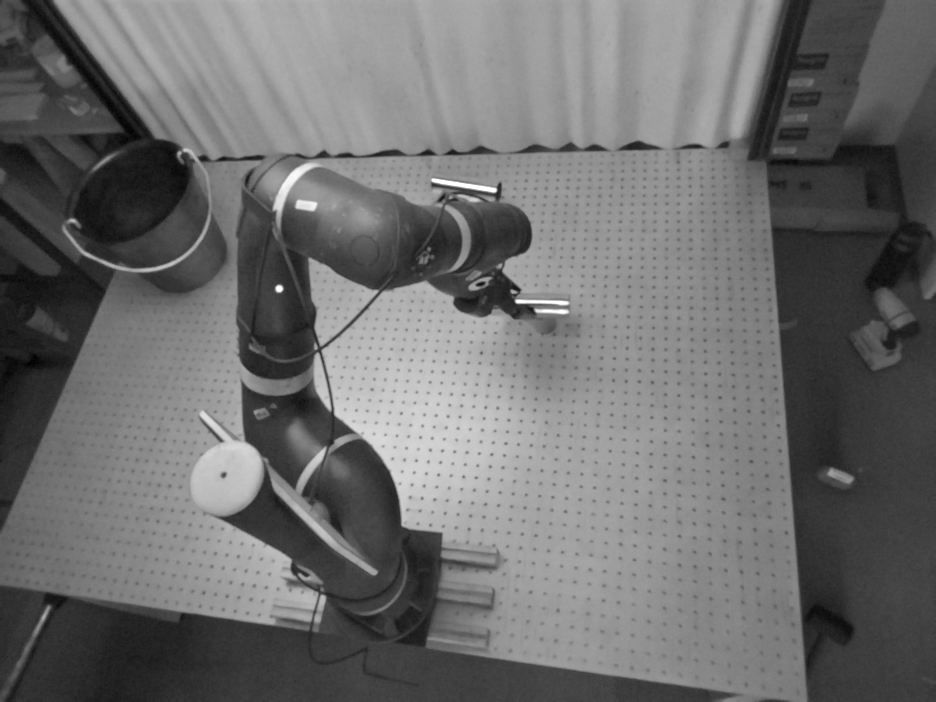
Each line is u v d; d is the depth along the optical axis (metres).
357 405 1.476
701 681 1.116
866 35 1.859
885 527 1.818
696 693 1.723
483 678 1.830
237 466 0.727
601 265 1.525
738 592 1.167
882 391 1.986
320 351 0.796
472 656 1.861
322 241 0.746
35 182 2.744
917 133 2.188
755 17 1.336
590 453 1.329
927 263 2.074
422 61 1.532
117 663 2.036
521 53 1.493
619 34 1.395
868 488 1.870
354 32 1.507
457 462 1.372
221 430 0.812
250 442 1.027
